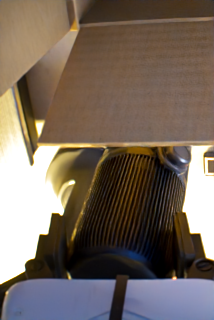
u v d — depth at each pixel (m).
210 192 0.505
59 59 0.442
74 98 0.241
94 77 0.252
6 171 0.508
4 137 0.430
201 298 0.186
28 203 0.527
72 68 0.259
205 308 0.180
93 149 0.477
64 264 0.241
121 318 0.166
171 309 0.178
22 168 0.504
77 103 0.238
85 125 0.226
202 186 0.502
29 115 0.446
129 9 0.306
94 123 0.227
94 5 0.321
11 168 0.505
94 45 0.273
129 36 0.277
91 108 0.235
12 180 0.513
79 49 0.271
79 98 0.241
